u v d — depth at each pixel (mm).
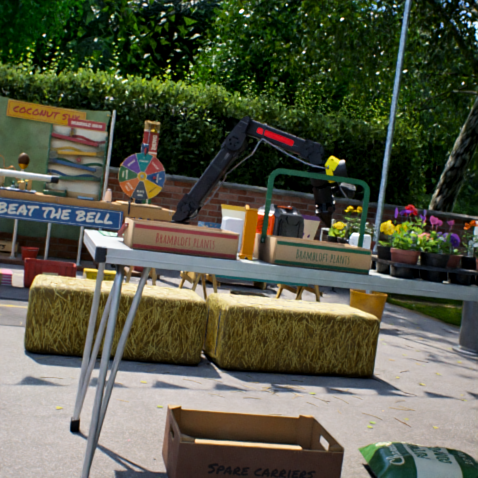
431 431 3193
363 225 2284
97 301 2602
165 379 3498
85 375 2613
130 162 6001
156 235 2030
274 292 7770
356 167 9596
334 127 9755
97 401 2029
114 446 2499
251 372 3881
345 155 9908
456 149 10704
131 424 2758
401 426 3211
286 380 3801
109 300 2590
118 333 3728
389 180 9970
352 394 3682
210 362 3994
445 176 10720
